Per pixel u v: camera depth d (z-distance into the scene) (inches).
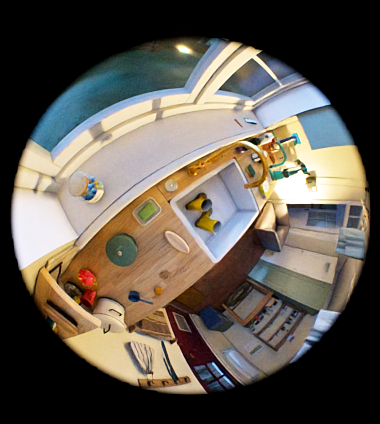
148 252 19.80
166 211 20.78
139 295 18.40
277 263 75.80
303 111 7.71
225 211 38.69
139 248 19.07
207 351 27.85
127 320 17.32
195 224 33.43
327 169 21.92
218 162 24.79
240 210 39.63
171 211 21.17
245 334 48.64
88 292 12.72
